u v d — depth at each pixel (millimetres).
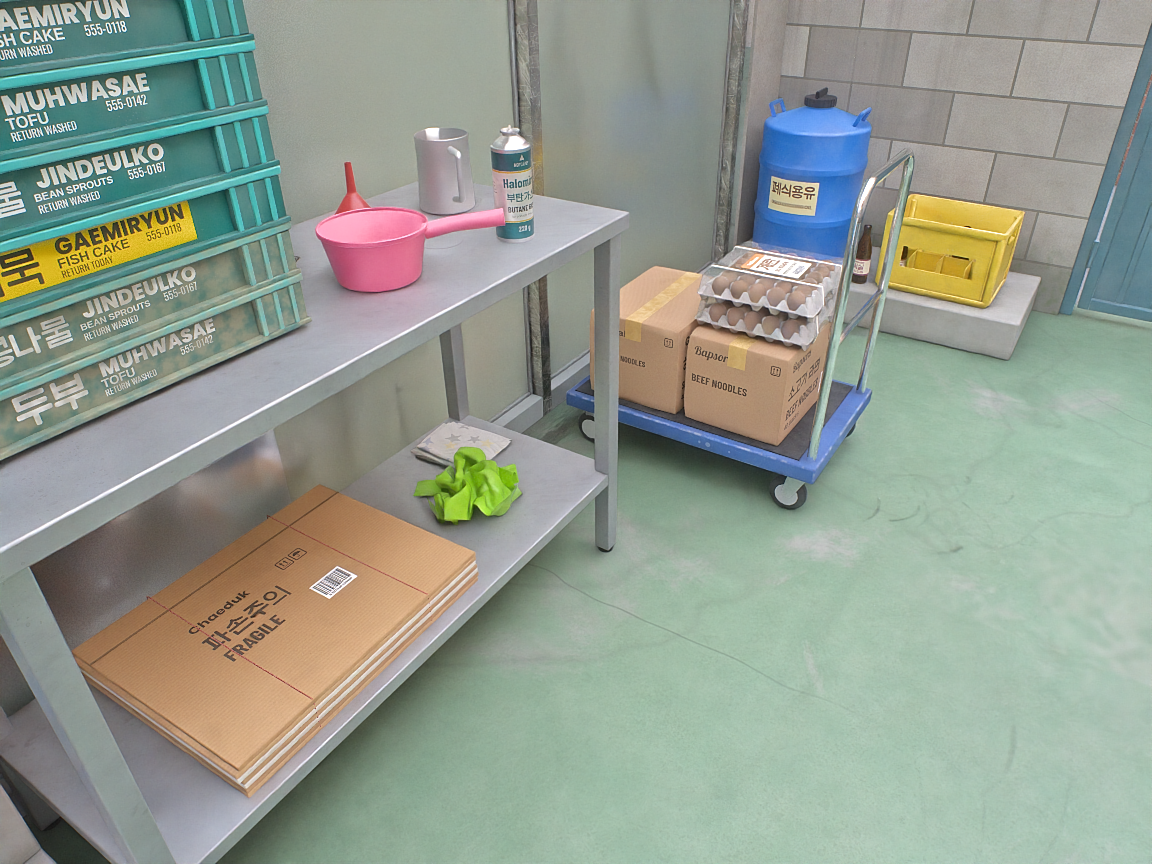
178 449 966
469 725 1697
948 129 3239
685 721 1700
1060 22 2890
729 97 3288
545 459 2062
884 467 2453
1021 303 3079
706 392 2277
